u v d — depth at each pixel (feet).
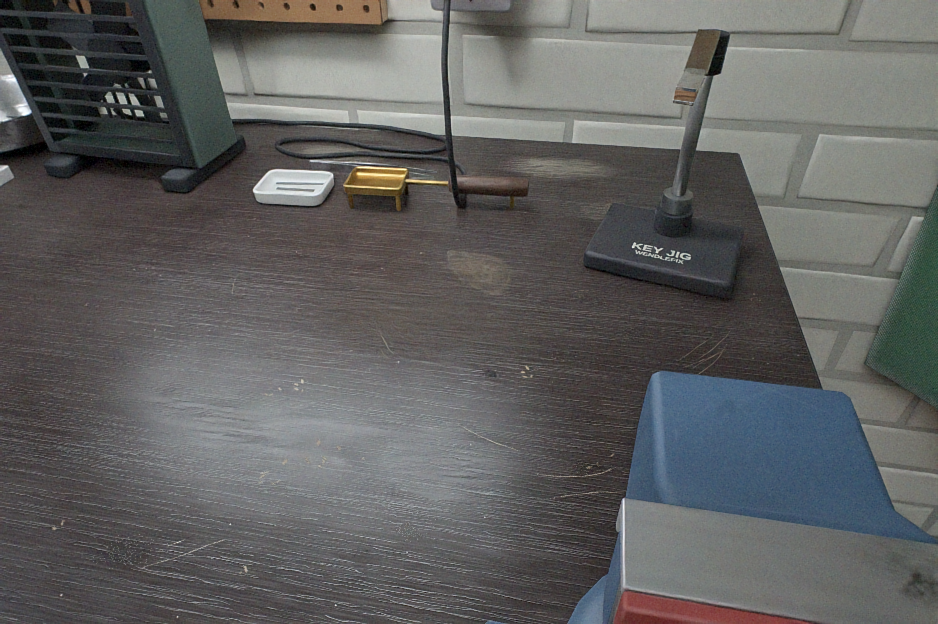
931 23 1.604
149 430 1.052
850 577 0.368
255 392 1.119
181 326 1.269
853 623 0.348
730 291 1.292
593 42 1.795
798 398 0.670
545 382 1.126
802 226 2.032
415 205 1.650
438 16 1.826
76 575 0.851
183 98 1.622
